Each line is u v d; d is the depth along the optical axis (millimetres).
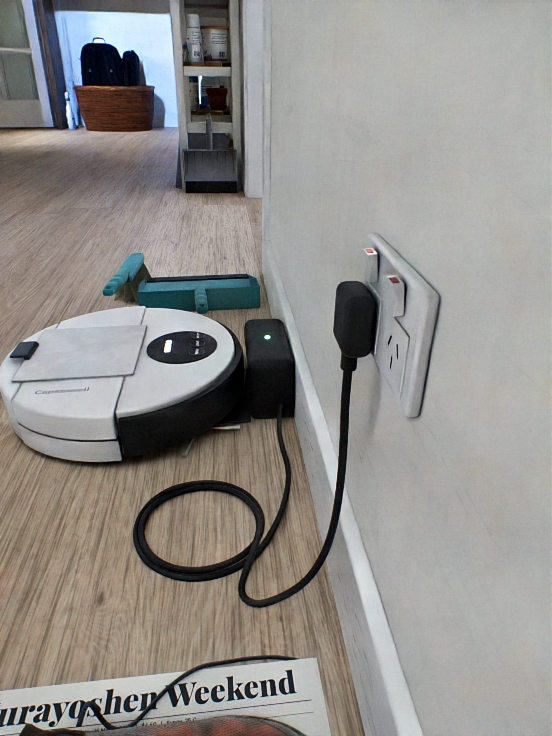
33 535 556
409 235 304
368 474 413
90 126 4122
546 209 175
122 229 1624
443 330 261
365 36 379
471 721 245
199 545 548
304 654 447
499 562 214
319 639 459
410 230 302
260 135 1954
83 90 3962
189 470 650
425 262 281
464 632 249
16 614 476
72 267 1307
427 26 267
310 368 683
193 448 688
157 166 2694
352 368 369
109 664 437
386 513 368
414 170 292
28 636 457
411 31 289
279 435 703
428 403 284
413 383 284
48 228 1621
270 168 1128
